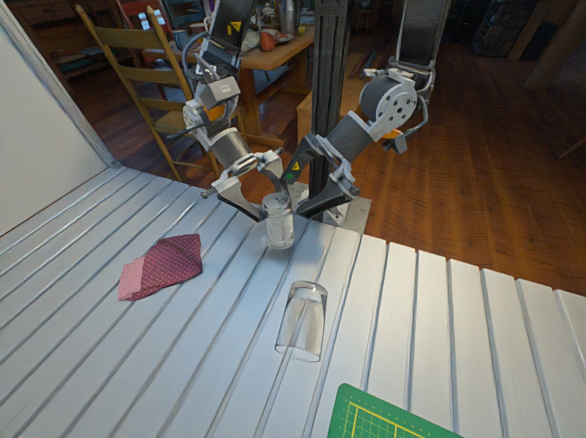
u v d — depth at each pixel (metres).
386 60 3.850
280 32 1.824
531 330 0.372
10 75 0.473
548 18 3.587
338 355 0.352
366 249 0.479
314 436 0.292
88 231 0.533
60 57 2.998
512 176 1.769
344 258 0.466
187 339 0.371
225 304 0.408
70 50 3.061
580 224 1.443
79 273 0.455
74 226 0.537
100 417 0.309
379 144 2.109
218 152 0.383
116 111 2.699
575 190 1.650
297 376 0.335
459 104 2.649
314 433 0.294
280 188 0.425
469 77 3.234
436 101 2.716
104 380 0.337
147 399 0.320
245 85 1.789
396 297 0.410
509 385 0.323
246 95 1.846
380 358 0.348
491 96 2.782
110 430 0.300
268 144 2.092
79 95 3.059
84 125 0.595
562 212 1.512
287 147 2.105
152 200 0.592
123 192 0.615
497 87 2.968
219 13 0.448
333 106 0.542
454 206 1.568
